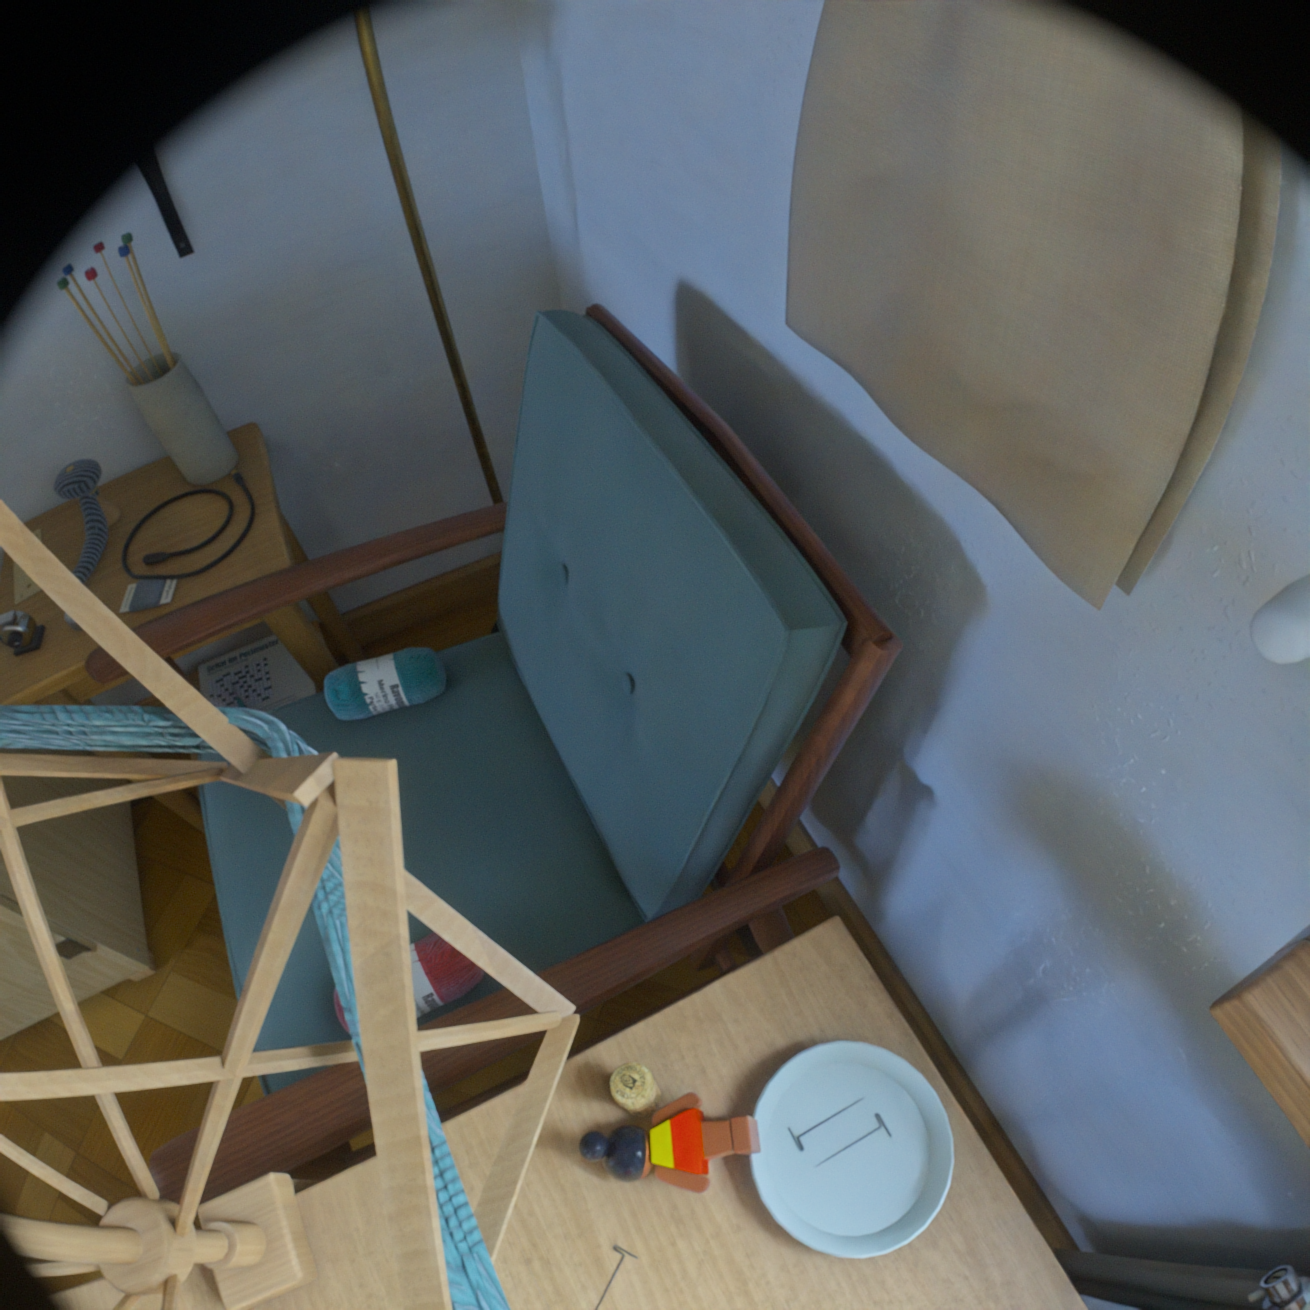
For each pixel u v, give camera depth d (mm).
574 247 1031
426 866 846
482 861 852
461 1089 1107
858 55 338
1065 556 398
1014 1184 984
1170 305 271
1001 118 283
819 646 516
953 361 397
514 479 838
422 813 881
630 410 608
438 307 932
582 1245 381
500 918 815
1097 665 488
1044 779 594
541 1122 242
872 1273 373
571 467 692
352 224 955
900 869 941
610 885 845
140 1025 1148
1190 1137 597
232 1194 371
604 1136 381
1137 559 387
